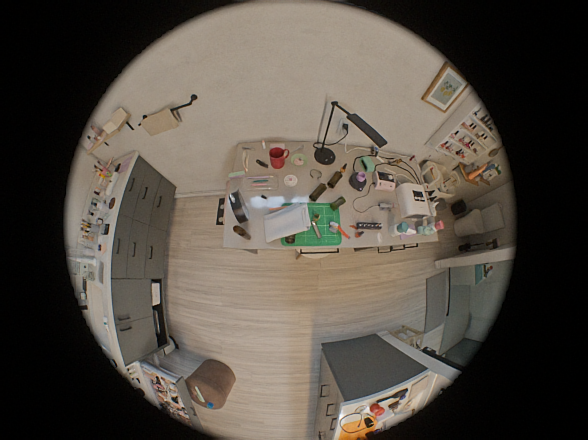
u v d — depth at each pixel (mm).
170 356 1071
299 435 758
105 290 455
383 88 468
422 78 331
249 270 1413
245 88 525
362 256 1463
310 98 596
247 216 690
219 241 1478
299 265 1436
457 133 494
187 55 285
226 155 1003
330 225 757
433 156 839
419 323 1234
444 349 1055
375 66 369
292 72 459
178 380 522
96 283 454
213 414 829
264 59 390
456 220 1543
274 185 816
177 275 1365
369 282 1393
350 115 503
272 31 267
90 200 569
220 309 1300
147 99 404
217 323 1257
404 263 1440
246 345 1208
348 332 1257
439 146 666
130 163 691
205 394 662
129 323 572
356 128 762
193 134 754
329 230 755
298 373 1126
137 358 492
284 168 845
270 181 822
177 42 209
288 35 287
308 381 1092
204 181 1324
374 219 777
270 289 1372
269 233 710
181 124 652
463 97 289
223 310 1299
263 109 659
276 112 684
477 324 893
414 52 230
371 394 434
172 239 1466
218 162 1072
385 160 890
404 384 412
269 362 1161
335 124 753
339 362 855
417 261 1444
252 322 1280
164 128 564
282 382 1087
